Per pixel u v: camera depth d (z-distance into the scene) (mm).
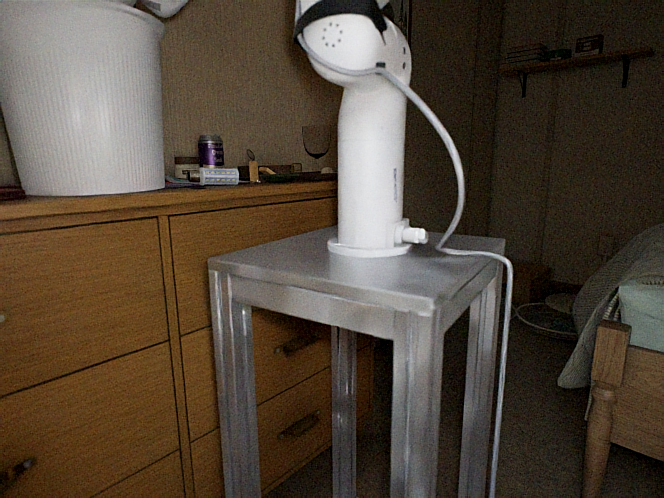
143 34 693
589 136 2565
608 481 1171
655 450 933
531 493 1133
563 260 2779
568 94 2604
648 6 2282
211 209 804
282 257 565
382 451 1300
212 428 876
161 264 749
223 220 827
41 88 624
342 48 460
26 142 655
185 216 765
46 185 669
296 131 1568
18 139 660
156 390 769
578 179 2643
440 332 425
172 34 1175
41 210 588
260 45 1398
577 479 1180
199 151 1111
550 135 2704
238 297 546
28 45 607
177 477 829
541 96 2708
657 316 896
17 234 581
